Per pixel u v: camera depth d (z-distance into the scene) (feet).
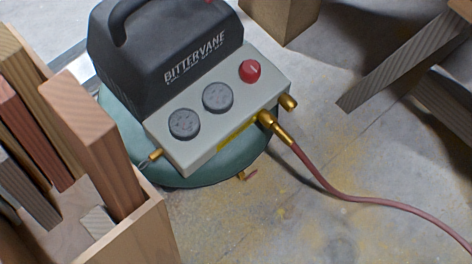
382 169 4.079
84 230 3.804
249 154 3.553
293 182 4.022
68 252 3.741
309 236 3.861
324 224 3.901
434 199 3.994
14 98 2.830
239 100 3.310
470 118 3.679
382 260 3.808
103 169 2.096
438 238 3.879
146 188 2.598
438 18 2.888
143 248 2.911
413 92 3.984
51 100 1.955
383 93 4.337
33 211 3.435
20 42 2.906
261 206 3.939
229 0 4.665
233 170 3.544
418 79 4.393
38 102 3.004
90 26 3.121
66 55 4.348
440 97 3.784
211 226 3.876
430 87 3.801
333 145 4.148
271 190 3.994
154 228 2.805
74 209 3.863
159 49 2.966
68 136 2.190
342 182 4.026
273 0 4.151
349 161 4.099
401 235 3.882
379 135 4.190
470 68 4.448
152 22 3.035
